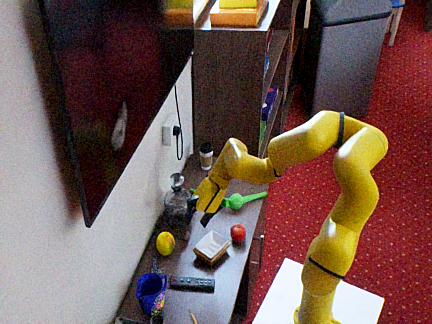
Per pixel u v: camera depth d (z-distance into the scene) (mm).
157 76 1523
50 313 1267
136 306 1703
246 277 2018
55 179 1185
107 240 1547
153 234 1947
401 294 2176
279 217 2651
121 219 1631
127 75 1307
